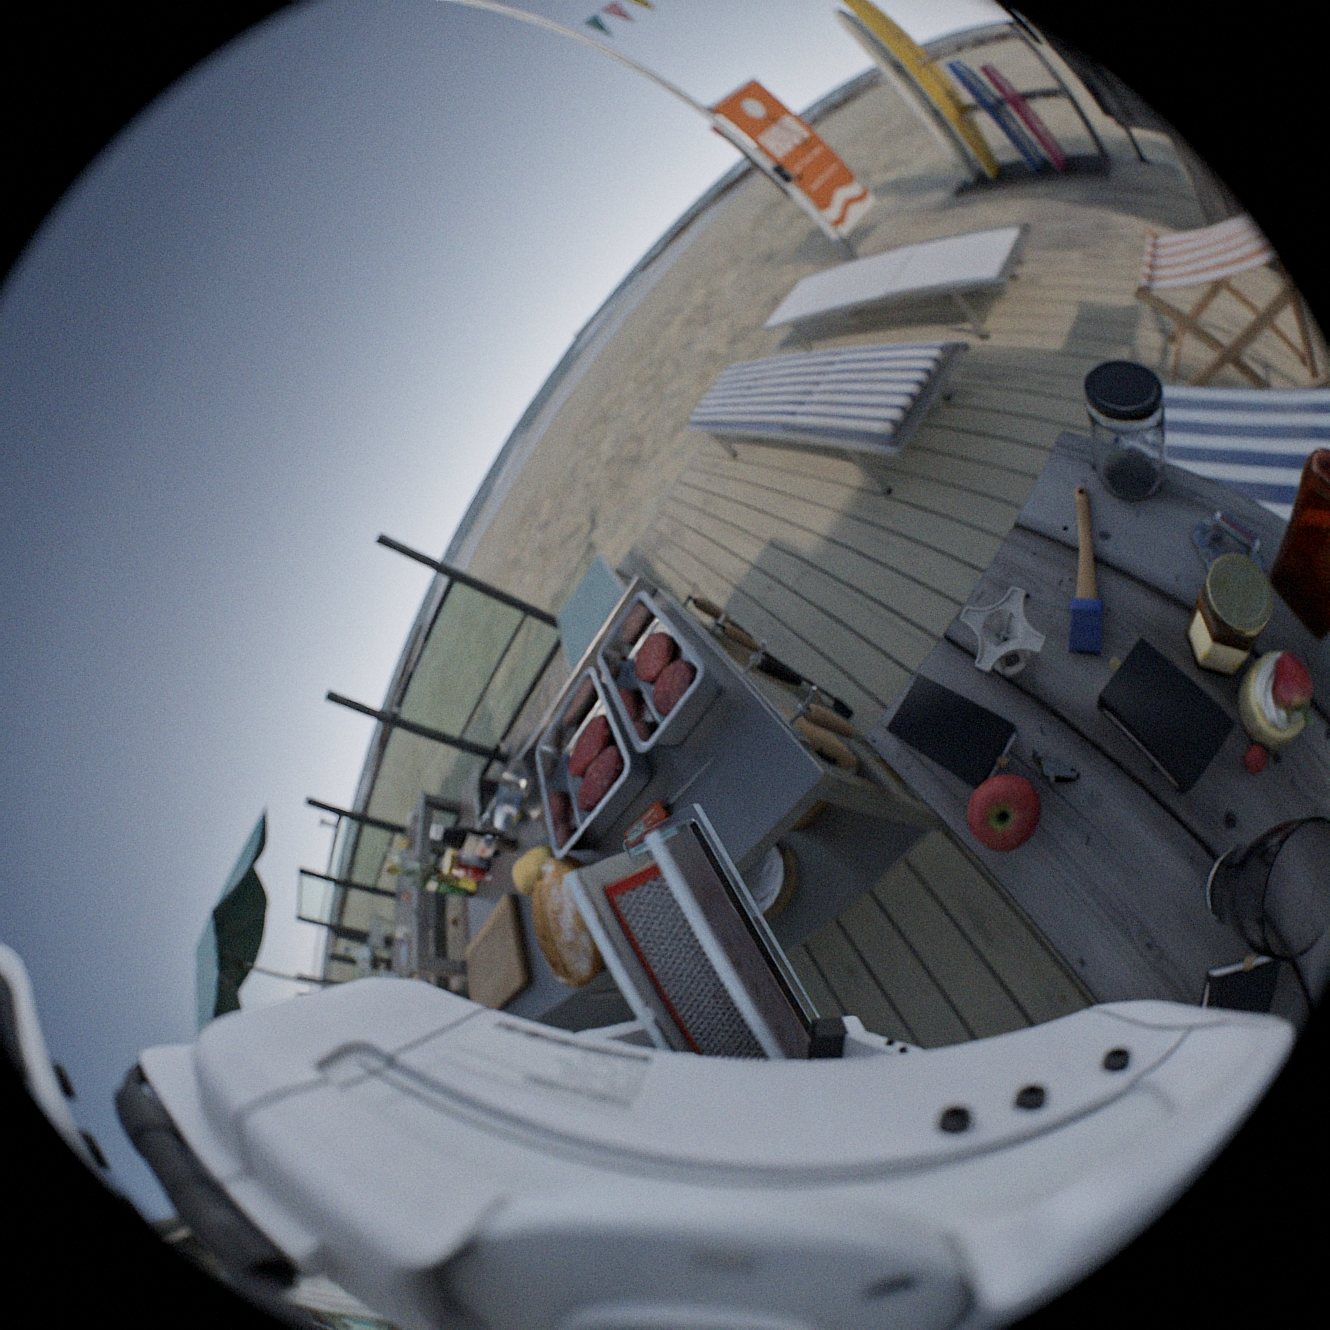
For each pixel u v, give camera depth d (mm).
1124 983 135
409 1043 55
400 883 2844
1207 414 247
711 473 2836
